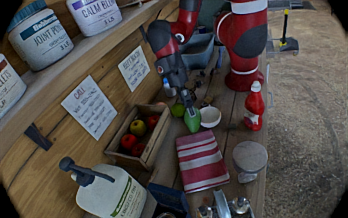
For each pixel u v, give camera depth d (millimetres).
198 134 700
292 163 1335
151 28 506
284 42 2454
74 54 341
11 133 214
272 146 1500
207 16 1425
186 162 630
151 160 663
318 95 1738
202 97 886
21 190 392
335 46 2264
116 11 420
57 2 445
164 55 529
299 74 2057
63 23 477
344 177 1090
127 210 473
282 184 1246
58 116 497
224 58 1105
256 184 515
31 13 278
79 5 360
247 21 456
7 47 341
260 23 455
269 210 1145
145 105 806
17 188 381
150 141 647
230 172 568
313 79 1925
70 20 496
